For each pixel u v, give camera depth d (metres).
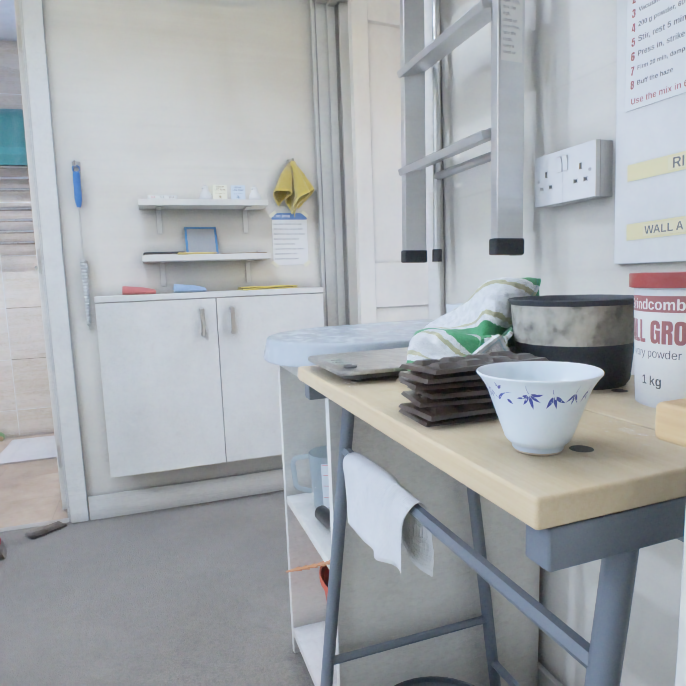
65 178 1.974
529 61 1.018
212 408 2.095
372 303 2.215
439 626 1.010
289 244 2.268
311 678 1.231
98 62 1.969
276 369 2.162
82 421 2.076
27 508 2.245
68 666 1.291
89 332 2.053
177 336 2.025
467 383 0.504
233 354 2.100
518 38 0.938
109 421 1.977
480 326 0.705
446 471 0.426
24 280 3.290
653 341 0.515
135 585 1.641
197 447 2.091
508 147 0.953
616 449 0.407
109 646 1.362
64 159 1.966
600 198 0.885
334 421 0.900
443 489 0.982
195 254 2.027
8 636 1.409
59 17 1.913
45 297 2.036
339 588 0.894
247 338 2.112
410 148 1.289
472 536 0.986
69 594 1.601
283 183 2.169
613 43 0.834
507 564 1.047
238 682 1.225
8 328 3.287
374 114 2.151
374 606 0.960
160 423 2.037
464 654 1.036
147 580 1.668
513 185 0.964
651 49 0.758
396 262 2.245
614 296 0.687
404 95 1.272
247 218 2.199
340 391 0.662
